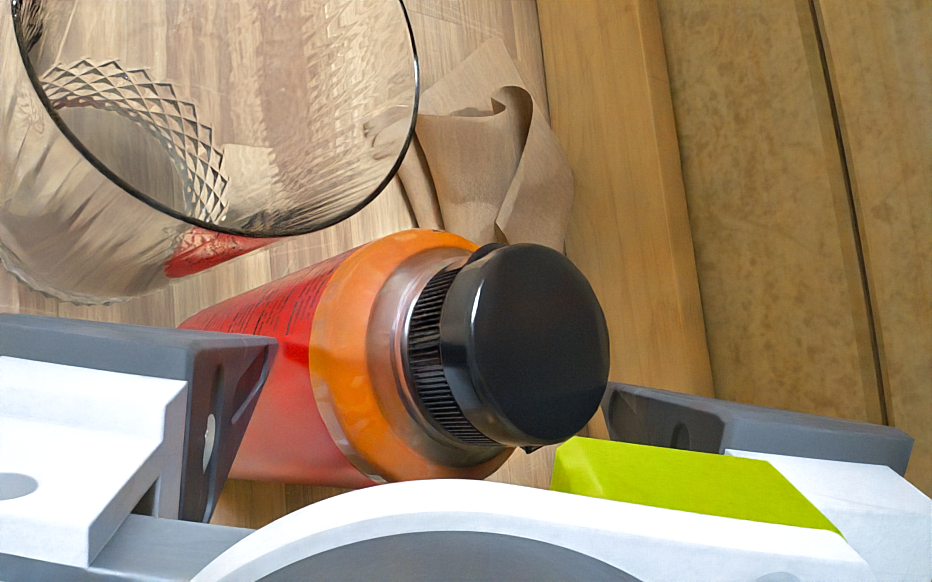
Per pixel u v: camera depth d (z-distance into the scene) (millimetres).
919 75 249
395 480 138
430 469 138
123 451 77
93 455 75
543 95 365
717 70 314
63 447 75
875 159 262
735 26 307
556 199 308
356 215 286
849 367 270
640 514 57
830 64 277
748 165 303
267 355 138
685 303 307
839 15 272
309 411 140
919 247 250
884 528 79
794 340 287
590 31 342
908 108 252
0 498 64
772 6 293
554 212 311
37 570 63
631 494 62
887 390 261
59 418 80
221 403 105
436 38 327
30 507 63
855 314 270
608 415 141
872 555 79
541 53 369
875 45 261
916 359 251
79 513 64
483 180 274
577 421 128
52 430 79
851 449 92
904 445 92
